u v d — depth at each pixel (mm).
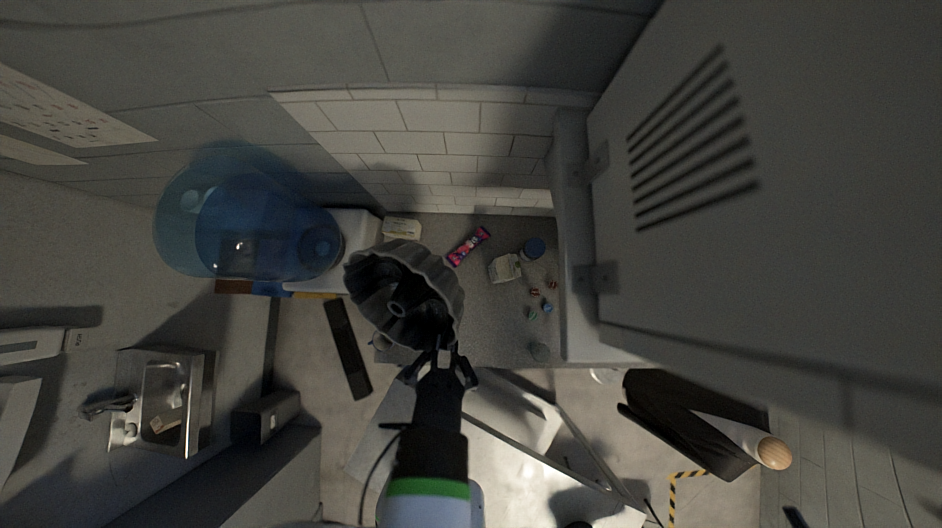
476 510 518
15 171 531
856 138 78
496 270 634
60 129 368
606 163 275
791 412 97
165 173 580
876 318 73
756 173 119
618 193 255
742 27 119
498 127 408
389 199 762
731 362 130
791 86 99
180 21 220
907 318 66
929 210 62
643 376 1176
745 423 718
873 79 72
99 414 704
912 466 911
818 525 1168
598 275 288
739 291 128
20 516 561
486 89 327
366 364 1632
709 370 144
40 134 380
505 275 609
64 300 631
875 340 72
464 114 379
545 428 1445
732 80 129
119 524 701
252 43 258
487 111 371
